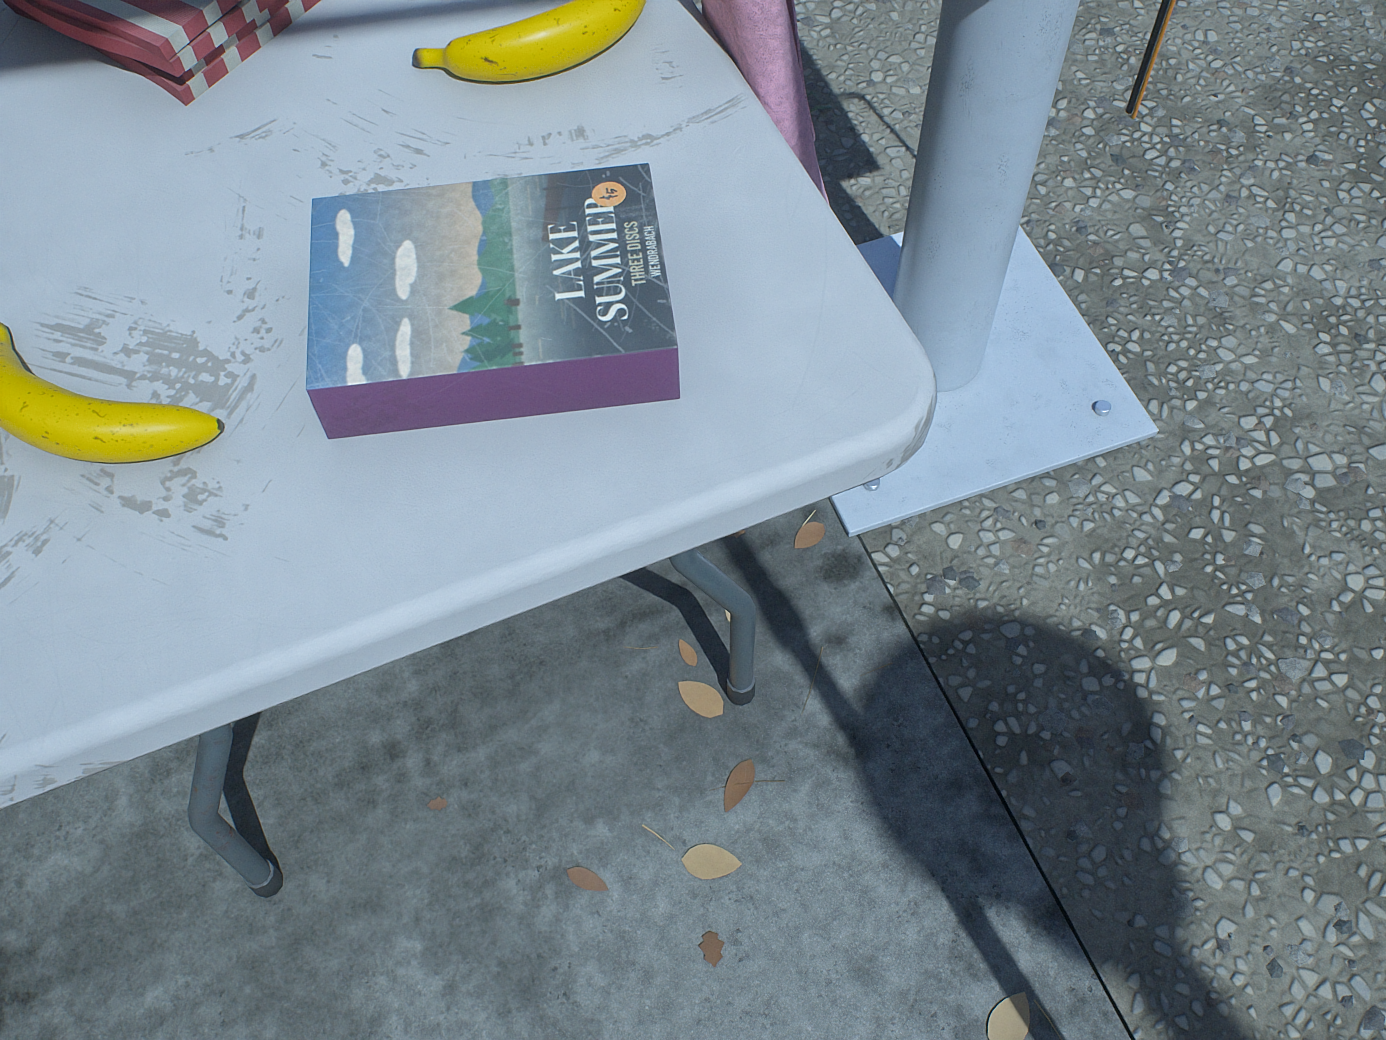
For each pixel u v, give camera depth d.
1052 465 1.555
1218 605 1.470
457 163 0.812
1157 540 1.515
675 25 0.875
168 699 0.630
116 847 1.348
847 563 1.505
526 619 1.476
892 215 1.790
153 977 1.280
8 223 0.793
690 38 0.868
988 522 1.532
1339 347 1.656
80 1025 1.258
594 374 0.685
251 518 0.679
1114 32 1.976
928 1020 1.245
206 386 0.725
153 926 1.306
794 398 0.712
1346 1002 1.244
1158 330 1.676
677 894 1.312
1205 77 1.921
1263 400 1.616
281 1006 1.263
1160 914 1.294
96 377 0.730
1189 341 1.666
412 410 0.691
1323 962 1.267
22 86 0.857
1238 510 1.534
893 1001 1.254
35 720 0.623
